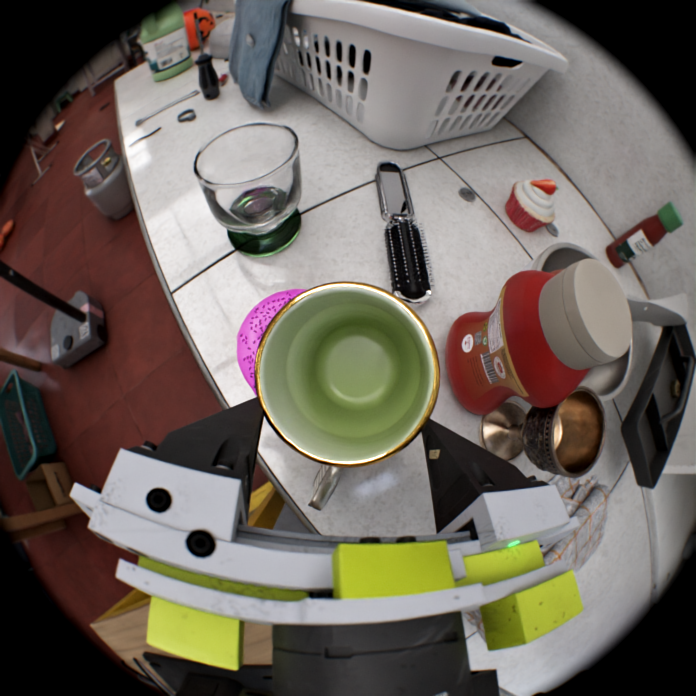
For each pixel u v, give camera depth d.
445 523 0.110
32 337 1.065
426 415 0.122
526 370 0.150
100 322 1.093
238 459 0.090
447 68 0.188
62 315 0.975
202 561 0.054
